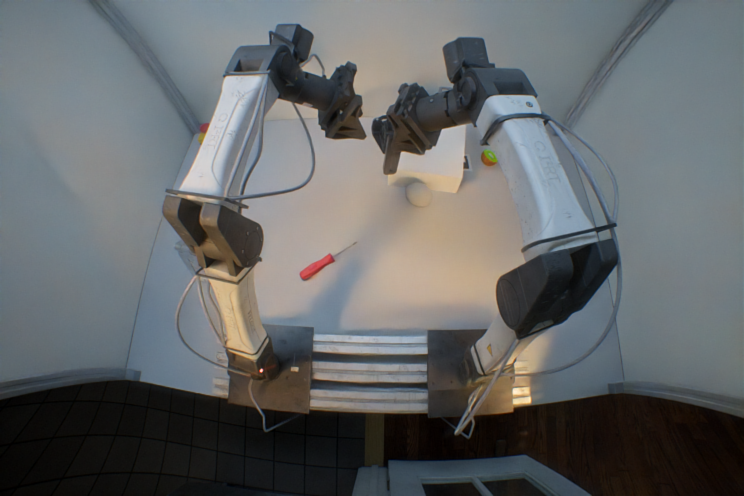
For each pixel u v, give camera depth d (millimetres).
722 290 440
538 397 638
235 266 371
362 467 1233
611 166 719
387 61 761
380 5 597
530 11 577
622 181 678
